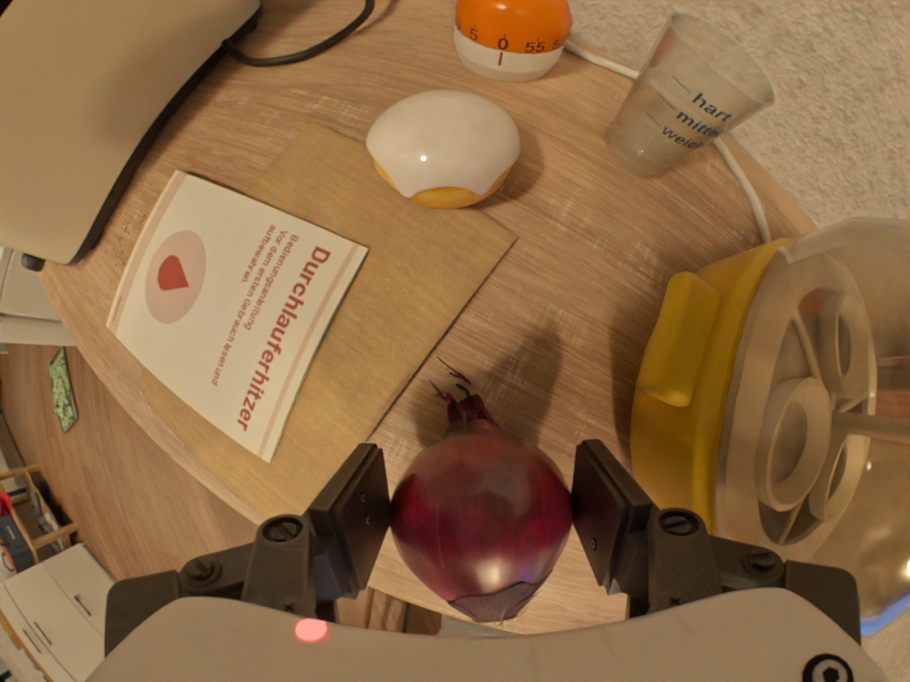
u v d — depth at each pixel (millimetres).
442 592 75
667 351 87
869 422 59
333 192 128
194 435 118
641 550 54
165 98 104
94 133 69
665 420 100
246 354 120
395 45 138
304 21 134
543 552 76
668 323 90
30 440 724
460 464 85
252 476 120
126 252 120
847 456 84
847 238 142
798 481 76
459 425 122
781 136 124
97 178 89
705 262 146
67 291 112
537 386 136
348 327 127
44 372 786
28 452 708
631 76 146
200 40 94
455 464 86
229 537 895
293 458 123
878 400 165
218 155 128
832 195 126
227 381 119
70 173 67
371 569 74
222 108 128
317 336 123
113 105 70
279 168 126
